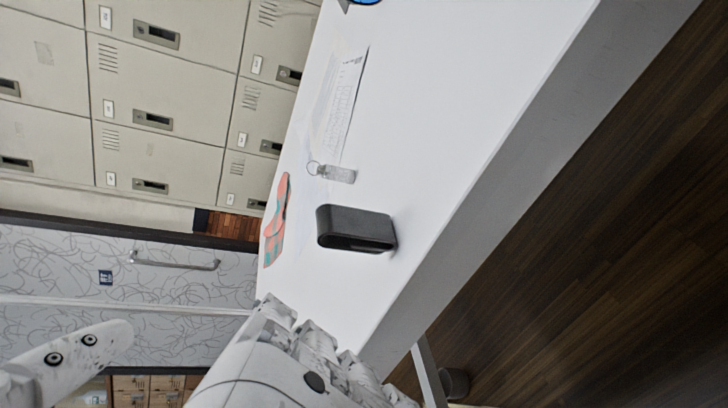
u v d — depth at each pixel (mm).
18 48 1017
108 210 1417
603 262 876
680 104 782
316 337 127
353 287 371
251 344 80
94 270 1462
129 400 2339
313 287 517
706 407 655
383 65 407
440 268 287
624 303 816
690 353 690
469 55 247
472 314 1275
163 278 1562
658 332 745
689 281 711
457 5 274
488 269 1240
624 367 792
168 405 2471
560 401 915
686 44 792
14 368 78
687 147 755
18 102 1115
